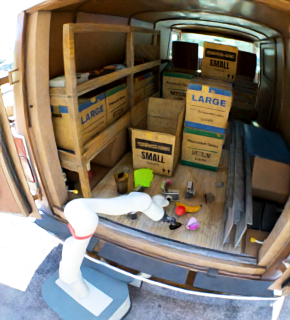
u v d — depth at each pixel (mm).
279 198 1287
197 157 1667
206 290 914
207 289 918
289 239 758
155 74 2149
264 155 1367
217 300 899
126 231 1169
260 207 1217
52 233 1212
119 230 1182
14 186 1046
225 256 1004
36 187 1201
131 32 1358
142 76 1842
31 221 1278
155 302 1233
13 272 1287
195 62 3268
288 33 1163
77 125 1081
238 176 1286
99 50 1611
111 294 1024
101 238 1226
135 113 1531
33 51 816
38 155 1120
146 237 1136
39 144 1071
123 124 1618
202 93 1399
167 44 3284
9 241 1554
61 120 1163
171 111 1684
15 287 1170
